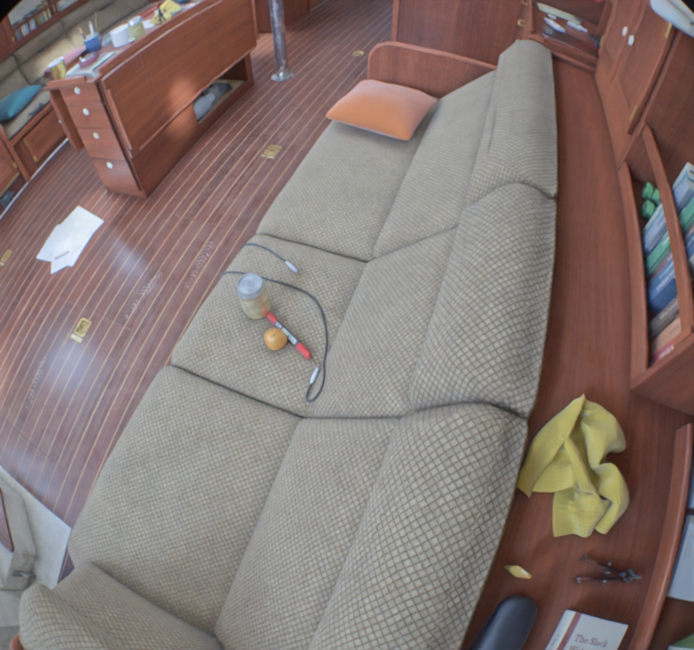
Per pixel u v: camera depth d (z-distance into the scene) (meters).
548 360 0.599
